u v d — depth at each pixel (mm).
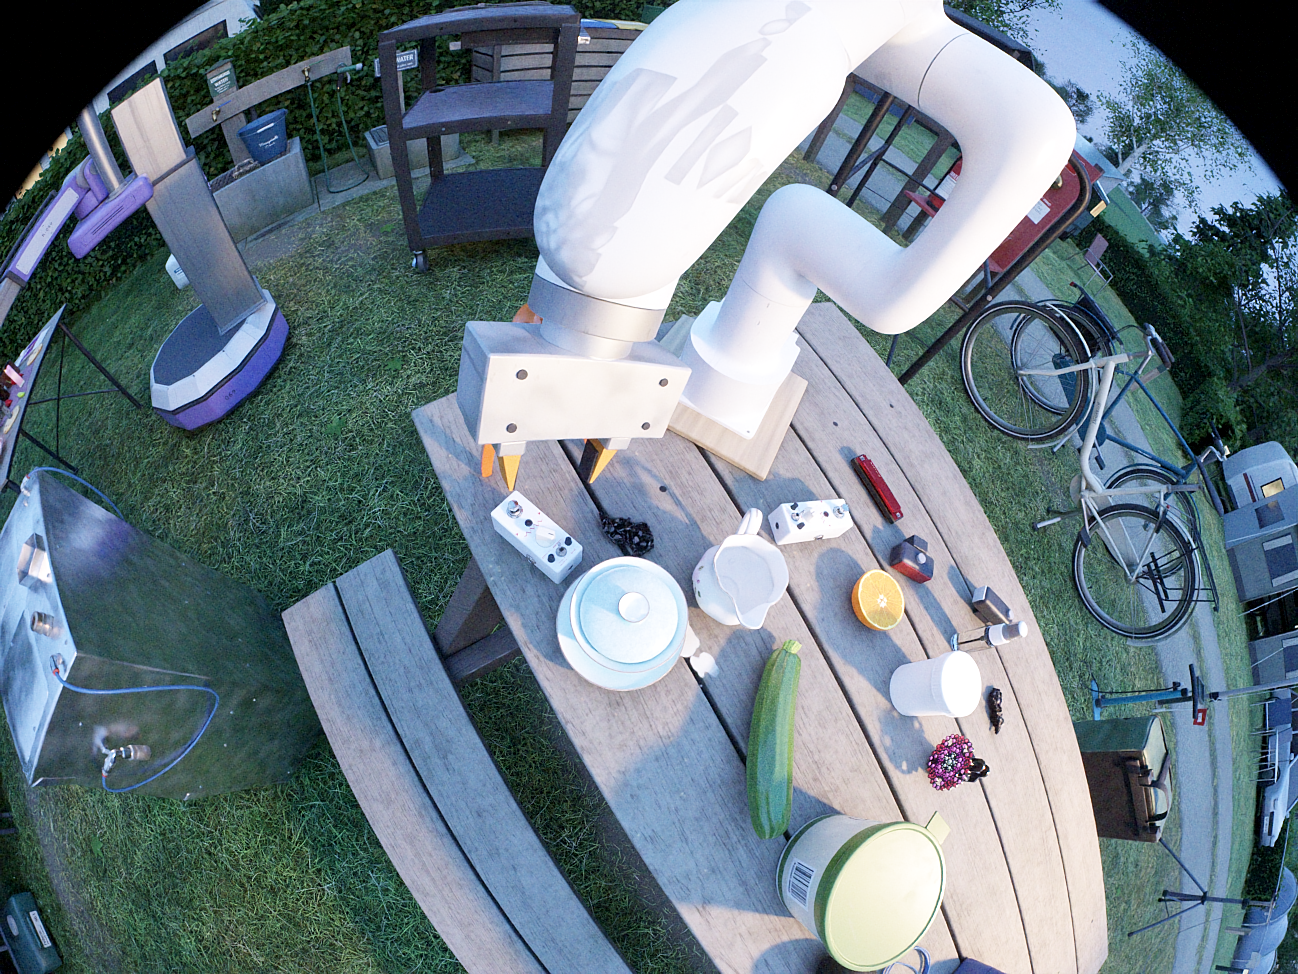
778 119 84
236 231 1071
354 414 1136
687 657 462
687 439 499
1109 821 665
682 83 74
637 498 472
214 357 829
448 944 594
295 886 874
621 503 467
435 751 654
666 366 245
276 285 1161
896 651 505
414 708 659
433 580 1122
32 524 201
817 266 276
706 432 494
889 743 482
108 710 296
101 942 549
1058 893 511
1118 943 1466
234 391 964
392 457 1140
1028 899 494
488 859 639
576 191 110
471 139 1541
